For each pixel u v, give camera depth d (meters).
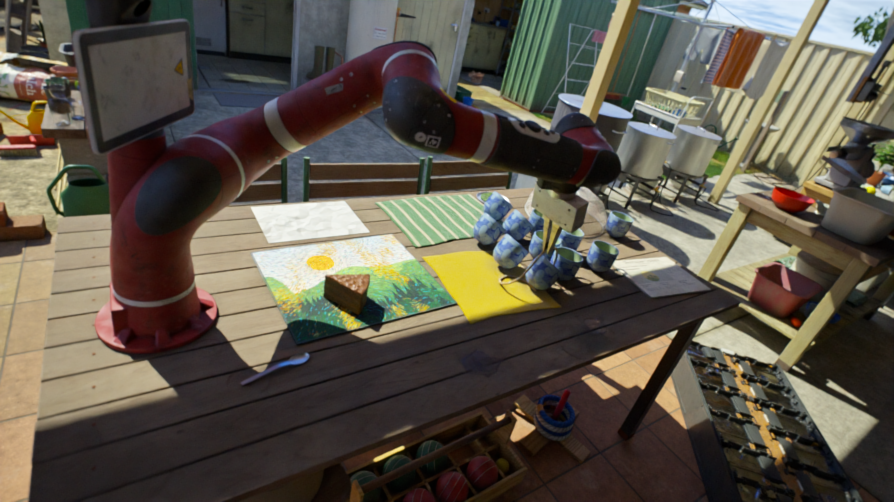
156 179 0.736
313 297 1.089
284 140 0.895
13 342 1.675
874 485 1.959
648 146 4.020
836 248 2.277
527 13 6.833
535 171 0.837
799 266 2.942
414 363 0.981
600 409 2.004
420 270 1.284
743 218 2.628
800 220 2.430
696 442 1.908
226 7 5.791
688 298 1.490
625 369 2.272
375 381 0.916
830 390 2.481
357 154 4.002
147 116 0.726
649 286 1.482
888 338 3.140
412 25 5.414
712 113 7.407
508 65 7.265
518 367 1.038
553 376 1.050
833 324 2.782
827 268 2.856
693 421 1.976
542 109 7.189
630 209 4.262
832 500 1.655
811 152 6.389
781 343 2.790
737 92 6.588
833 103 6.120
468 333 1.103
